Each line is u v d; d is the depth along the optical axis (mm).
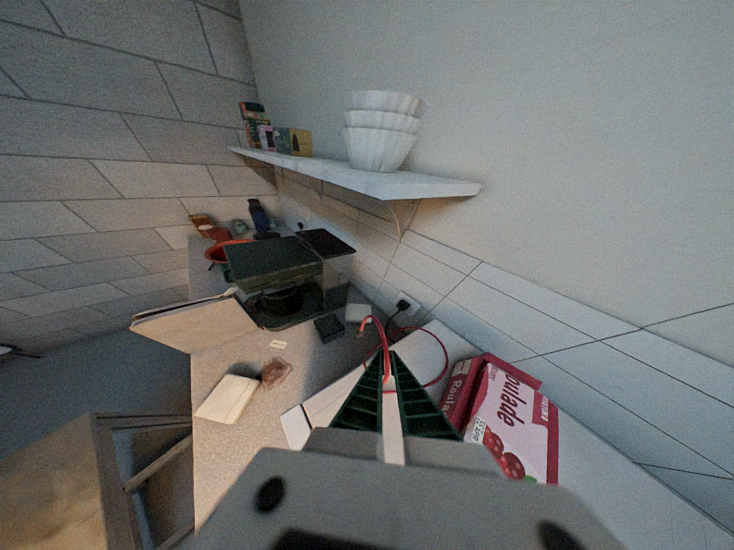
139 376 1086
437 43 256
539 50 193
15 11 482
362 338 593
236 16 651
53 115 612
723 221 155
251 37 657
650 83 156
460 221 332
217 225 1139
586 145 194
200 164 890
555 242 243
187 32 626
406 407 80
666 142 161
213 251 580
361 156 260
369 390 94
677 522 185
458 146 287
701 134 149
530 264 275
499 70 221
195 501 298
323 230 553
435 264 410
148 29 588
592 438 239
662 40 146
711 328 180
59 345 1181
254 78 777
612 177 189
